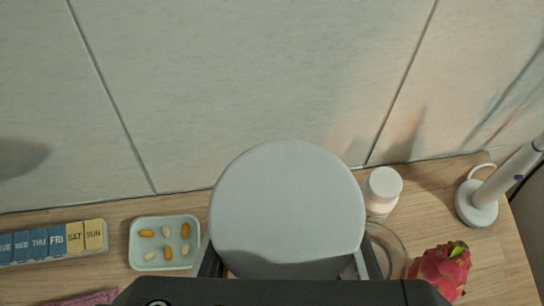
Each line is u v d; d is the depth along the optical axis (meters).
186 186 0.640
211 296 0.135
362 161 0.662
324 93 0.490
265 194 0.179
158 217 0.612
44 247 0.574
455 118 0.589
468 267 0.529
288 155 0.178
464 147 0.678
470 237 0.631
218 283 0.141
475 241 0.628
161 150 0.541
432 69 0.480
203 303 0.132
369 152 0.642
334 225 0.180
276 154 0.178
